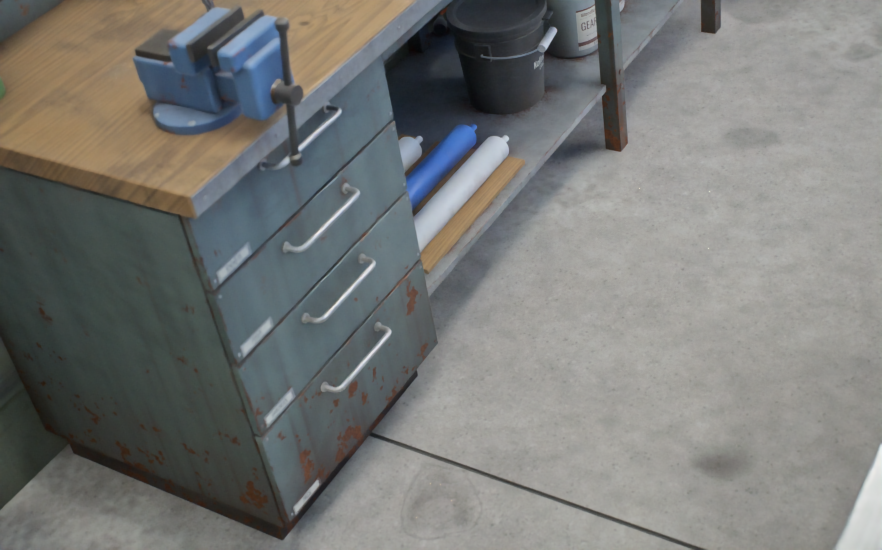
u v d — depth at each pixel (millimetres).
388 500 2507
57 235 2158
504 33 3008
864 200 3028
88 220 2075
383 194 2376
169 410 2335
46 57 2264
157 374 2274
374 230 2378
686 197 3138
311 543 2450
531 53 3090
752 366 2651
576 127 3453
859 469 2399
